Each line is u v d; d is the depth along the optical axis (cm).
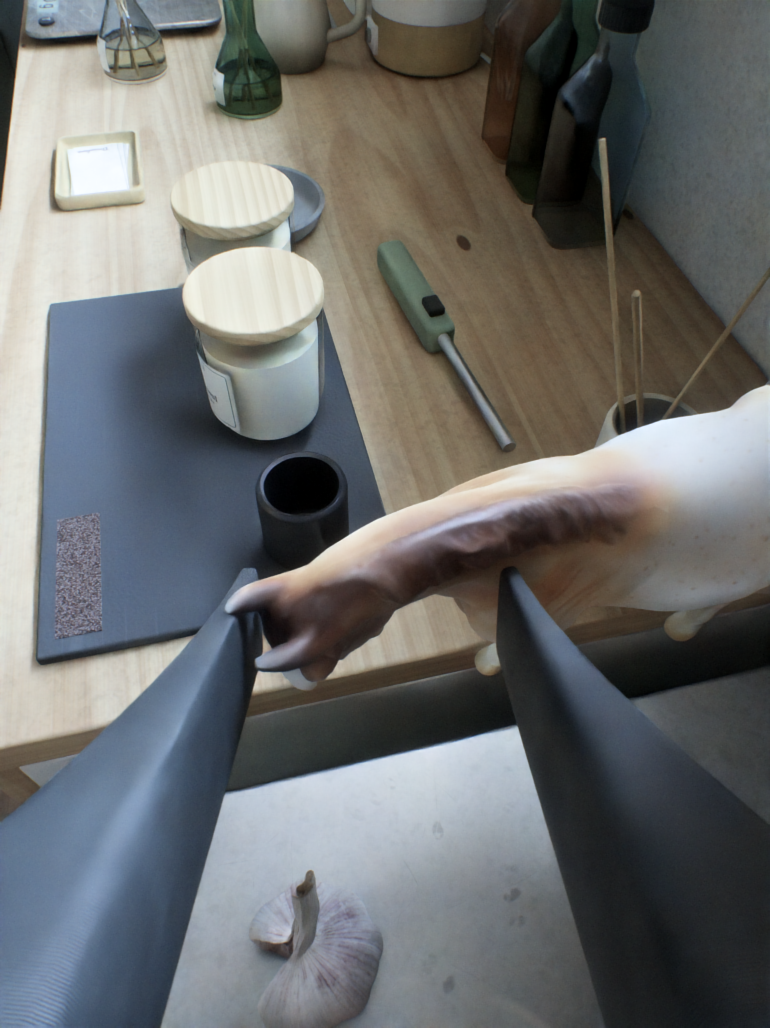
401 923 33.6
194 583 40.9
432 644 39.8
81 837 7.8
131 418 48.3
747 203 52.1
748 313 54.0
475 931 33.5
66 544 42.2
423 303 52.7
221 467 45.9
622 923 7.6
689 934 6.6
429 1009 31.7
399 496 45.8
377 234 62.6
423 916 33.8
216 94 73.4
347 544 13.6
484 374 52.5
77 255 60.2
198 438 47.3
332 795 36.9
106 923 7.0
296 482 41.0
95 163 67.2
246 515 43.7
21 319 55.3
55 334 53.1
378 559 13.1
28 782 40.6
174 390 49.9
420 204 65.5
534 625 12.6
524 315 56.5
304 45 77.4
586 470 17.0
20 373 51.8
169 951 8.7
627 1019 7.5
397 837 35.8
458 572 14.1
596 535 16.0
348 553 13.4
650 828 7.9
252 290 40.7
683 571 17.7
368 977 29.8
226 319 39.2
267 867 34.9
